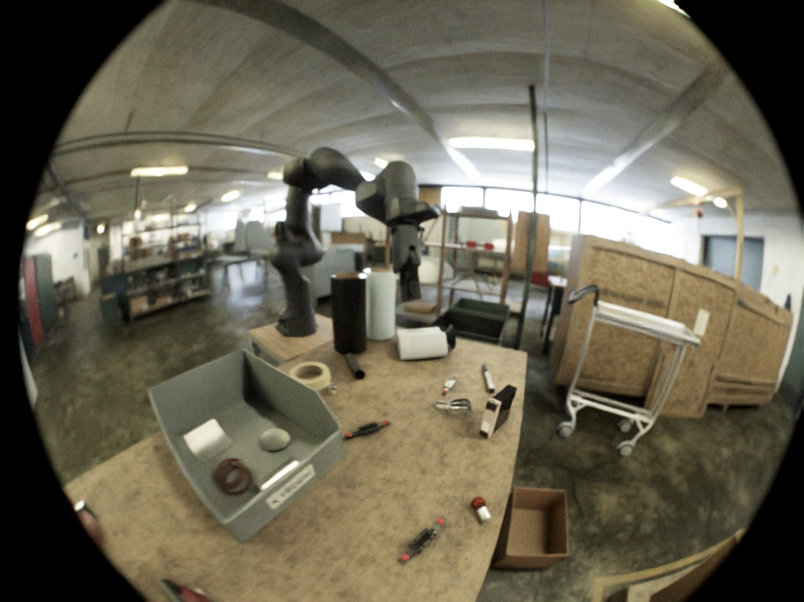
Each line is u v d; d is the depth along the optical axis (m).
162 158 2.675
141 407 1.096
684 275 1.268
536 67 1.530
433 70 1.947
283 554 0.191
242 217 5.366
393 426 0.498
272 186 8.485
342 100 2.642
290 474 0.278
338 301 0.725
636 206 5.063
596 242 1.586
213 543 0.157
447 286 3.089
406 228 0.563
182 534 0.138
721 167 1.179
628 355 1.654
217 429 0.378
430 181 8.643
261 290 4.973
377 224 10.414
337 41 1.334
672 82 0.661
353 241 5.035
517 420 0.518
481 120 3.188
